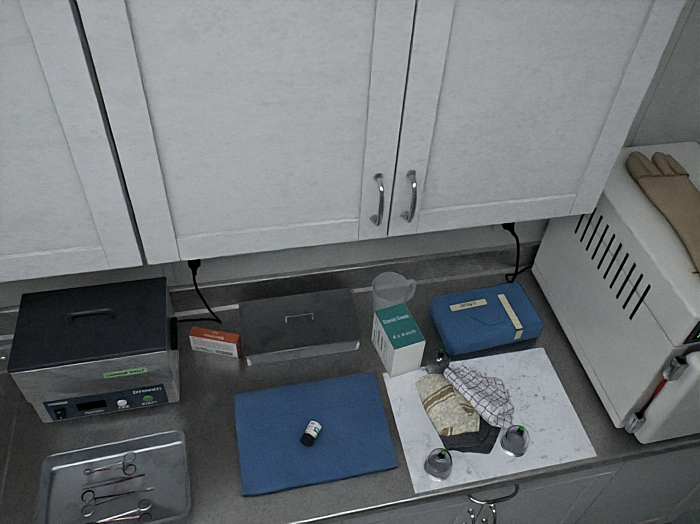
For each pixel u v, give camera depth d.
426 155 1.101
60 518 1.325
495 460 1.481
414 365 1.621
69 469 1.399
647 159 1.526
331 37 0.909
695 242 1.334
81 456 1.403
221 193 1.068
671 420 1.406
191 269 1.571
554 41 1.001
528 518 1.832
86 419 1.487
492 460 1.480
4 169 0.941
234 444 1.468
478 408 1.509
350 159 1.079
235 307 1.746
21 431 1.455
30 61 0.835
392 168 1.104
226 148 1.005
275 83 0.941
